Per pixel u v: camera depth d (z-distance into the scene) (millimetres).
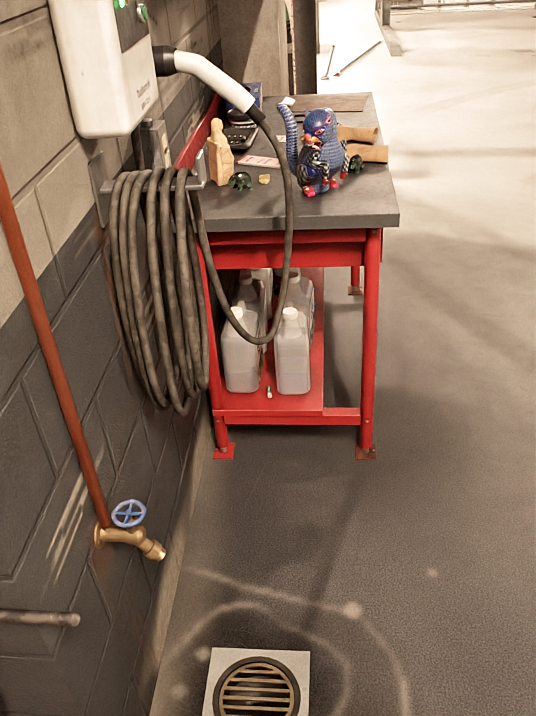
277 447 2204
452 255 3246
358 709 1474
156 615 1569
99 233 1200
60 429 1022
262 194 1735
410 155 4494
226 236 1706
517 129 4827
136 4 1081
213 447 2225
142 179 1159
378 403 2355
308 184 1695
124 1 1017
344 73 6685
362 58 7245
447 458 2107
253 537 1900
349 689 1514
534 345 2579
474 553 1800
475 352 2568
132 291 1173
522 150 4443
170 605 1706
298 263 1794
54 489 998
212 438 2263
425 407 2319
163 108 1663
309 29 4056
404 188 4007
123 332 1338
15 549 871
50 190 988
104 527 1158
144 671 1462
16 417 878
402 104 5576
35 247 938
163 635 1632
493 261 3168
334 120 1559
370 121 2221
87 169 1140
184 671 1578
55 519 1000
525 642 1576
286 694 1561
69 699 1061
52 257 996
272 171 1876
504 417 2247
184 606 1727
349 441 2204
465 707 1459
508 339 2625
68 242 1057
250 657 1597
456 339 2649
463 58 6942
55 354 938
